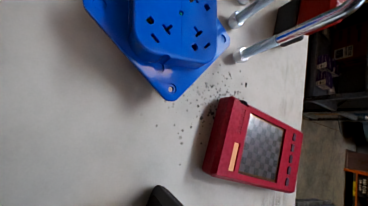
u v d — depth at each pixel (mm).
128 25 137
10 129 125
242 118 199
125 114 163
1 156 122
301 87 308
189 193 192
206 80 209
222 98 209
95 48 153
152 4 128
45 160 133
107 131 155
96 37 154
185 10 141
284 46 280
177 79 157
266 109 260
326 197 2316
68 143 141
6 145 123
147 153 171
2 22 125
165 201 141
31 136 130
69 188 140
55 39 140
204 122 205
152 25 127
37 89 133
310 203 1711
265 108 259
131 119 165
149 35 126
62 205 137
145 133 171
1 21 125
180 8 139
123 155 161
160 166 177
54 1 140
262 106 256
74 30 146
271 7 276
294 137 244
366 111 1404
